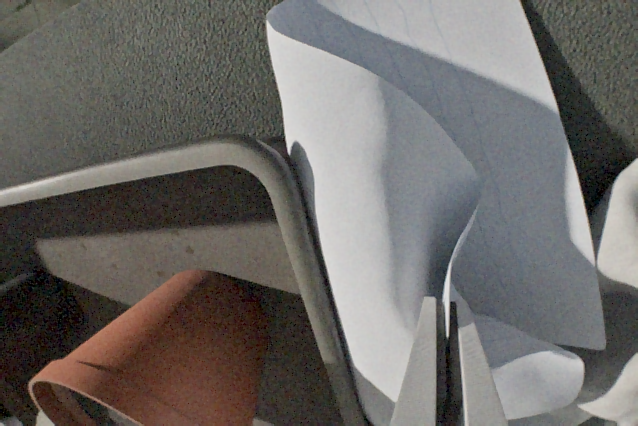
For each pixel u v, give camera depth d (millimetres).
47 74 141
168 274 178
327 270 107
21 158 172
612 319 119
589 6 84
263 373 201
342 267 95
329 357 123
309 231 101
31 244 203
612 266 92
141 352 113
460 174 100
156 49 124
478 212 113
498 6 90
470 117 106
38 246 201
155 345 118
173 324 129
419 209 94
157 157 99
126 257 181
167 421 96
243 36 115
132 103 138
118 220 168
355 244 90
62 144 159
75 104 145
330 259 99
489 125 104
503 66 97
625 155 101
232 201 145
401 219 88
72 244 189
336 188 90
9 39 1184
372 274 90
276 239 149
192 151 95
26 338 174
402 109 84
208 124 135
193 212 153
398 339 90
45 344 184
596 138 102
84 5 121
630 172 95
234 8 111
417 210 93
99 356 109
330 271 102
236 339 142
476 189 102
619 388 96
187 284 155
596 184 109
